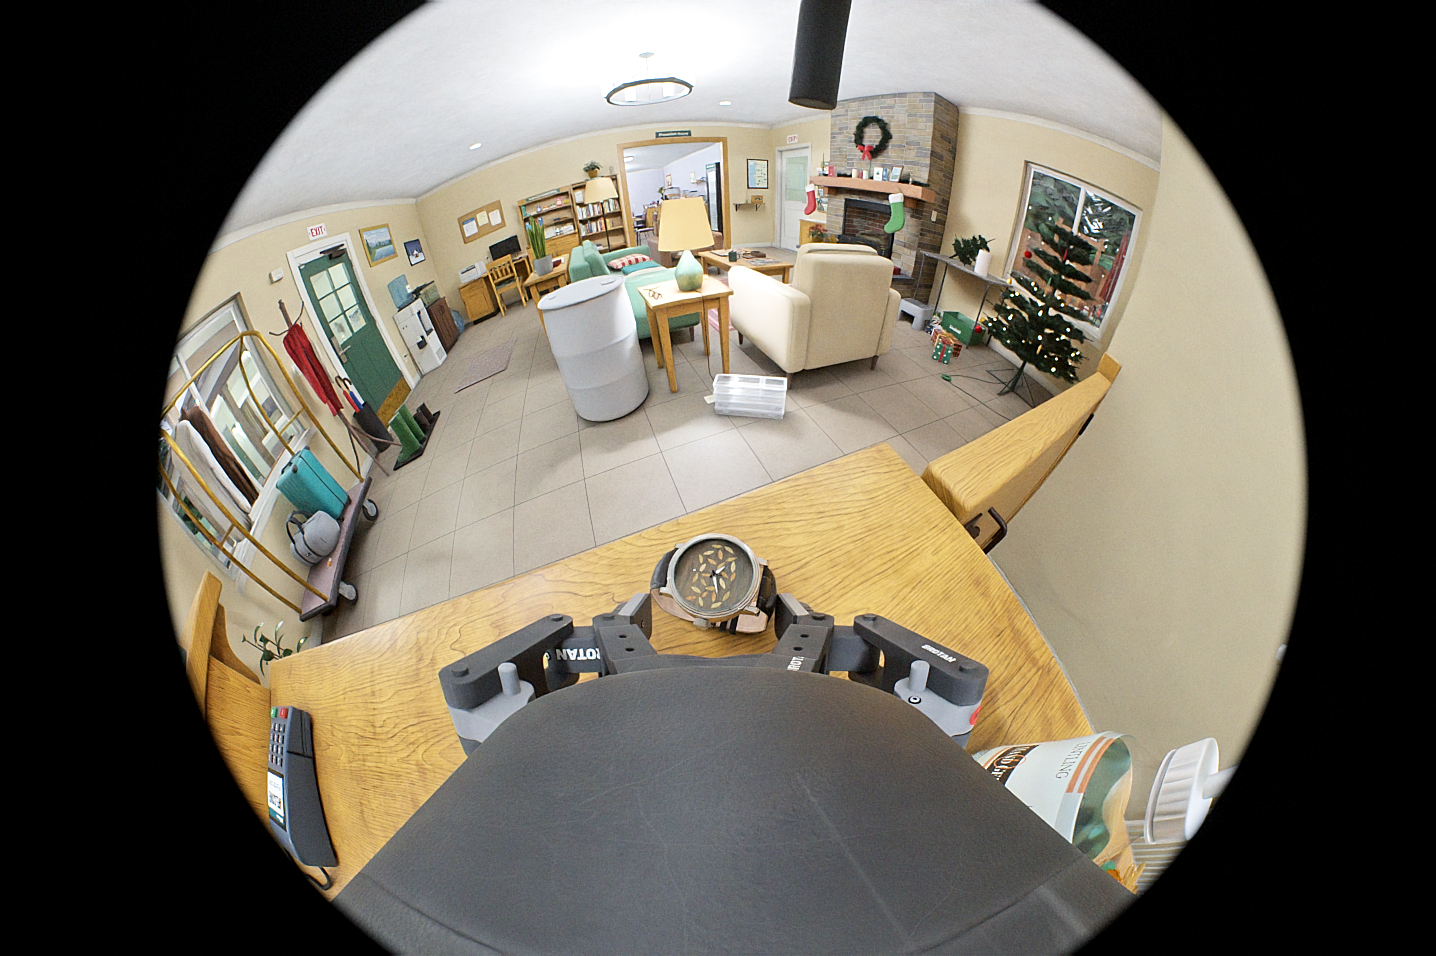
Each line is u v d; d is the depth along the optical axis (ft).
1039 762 0.187
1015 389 6.603
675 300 4.774
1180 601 0.804
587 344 4.444
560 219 11.661
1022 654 0.459
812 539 0.681
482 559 3.936
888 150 6.211
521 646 0.241
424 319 8.220
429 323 8.475
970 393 6.288
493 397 6.866
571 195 10.928
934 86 2.883
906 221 7.618
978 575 0.592
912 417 5.634
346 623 2.845
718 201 17.153
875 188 7.230
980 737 0.376
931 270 8.797
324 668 0.352
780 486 0.776
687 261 4.731
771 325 5.436
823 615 0.359
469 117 2.721
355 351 4.893
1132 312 0.925
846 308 5.027
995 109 2.574
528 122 4.934
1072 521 2.139
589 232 12.560
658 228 11.121
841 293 4.739
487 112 2.978
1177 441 0.841
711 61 3.545
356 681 0.377
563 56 1.900
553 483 4.841
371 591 3.362
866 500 0.740
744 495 0.764
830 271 4.352
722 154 11.892
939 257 7.163
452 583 3.650
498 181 8.378
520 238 11.385
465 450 5.582
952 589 0.580
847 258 4.317
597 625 0.323
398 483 5.094
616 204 11.889
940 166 5.499
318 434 3.511
